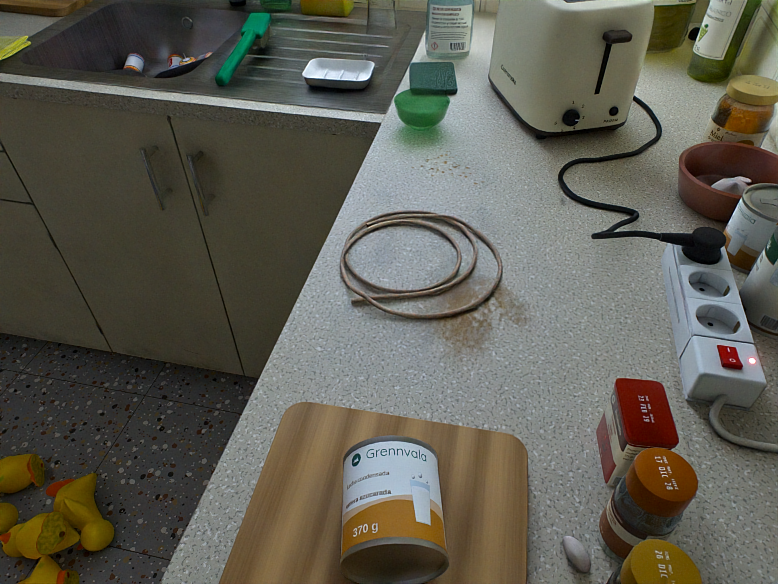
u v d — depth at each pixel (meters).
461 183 0.828
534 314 0.639
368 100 1.012
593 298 0.656
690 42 1.177
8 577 1.318
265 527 0.453
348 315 0.642
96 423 1.603
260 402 0.559
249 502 0.469
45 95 1.082
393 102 1.012
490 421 0.540
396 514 0.383
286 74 1.110
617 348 0.603
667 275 0.665
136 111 1.059
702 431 0.531
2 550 1.361
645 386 0.475
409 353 0.601
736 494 0.488
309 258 1.222
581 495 0.488
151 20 1.413
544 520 0.473
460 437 0.508
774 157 0.772
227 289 1.352
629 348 0.603
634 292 0.662
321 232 1.164
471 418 0.543
